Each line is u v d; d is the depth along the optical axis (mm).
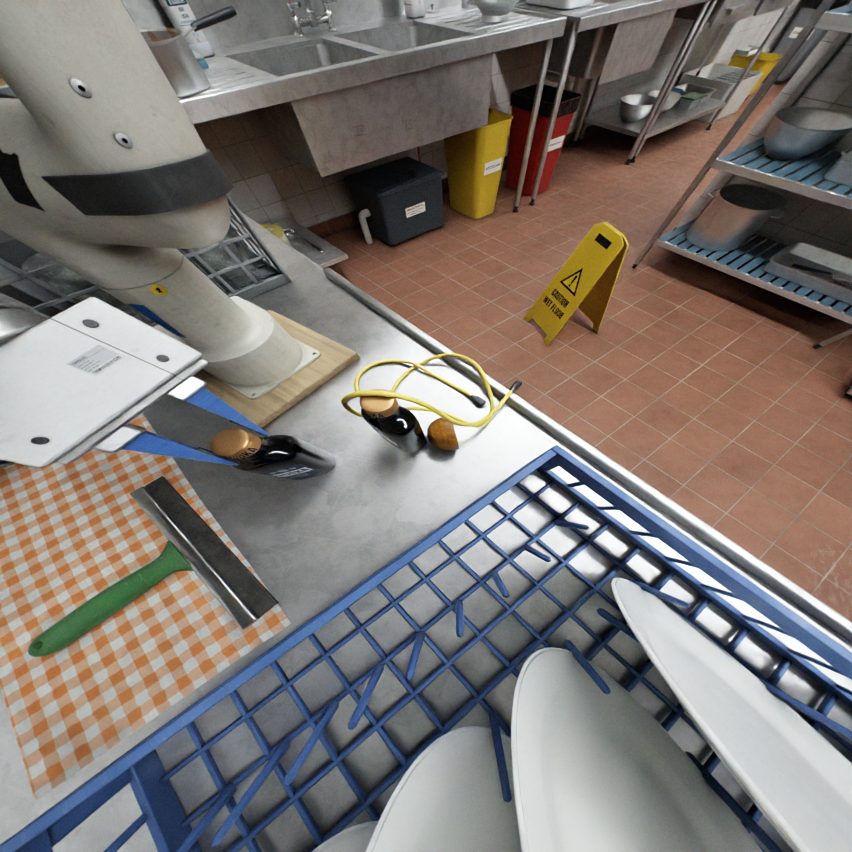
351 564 308
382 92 1154
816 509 1159
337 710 255
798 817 124
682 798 198
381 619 285
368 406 240
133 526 327
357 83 1082
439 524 325
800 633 207
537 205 2193
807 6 2822
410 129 1314
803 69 1197
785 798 131
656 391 1423
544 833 124
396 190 1666
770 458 1259
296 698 254
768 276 1482
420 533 321
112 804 231
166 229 177
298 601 293
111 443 189
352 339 453
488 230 2054
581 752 181
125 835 201
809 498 1179
